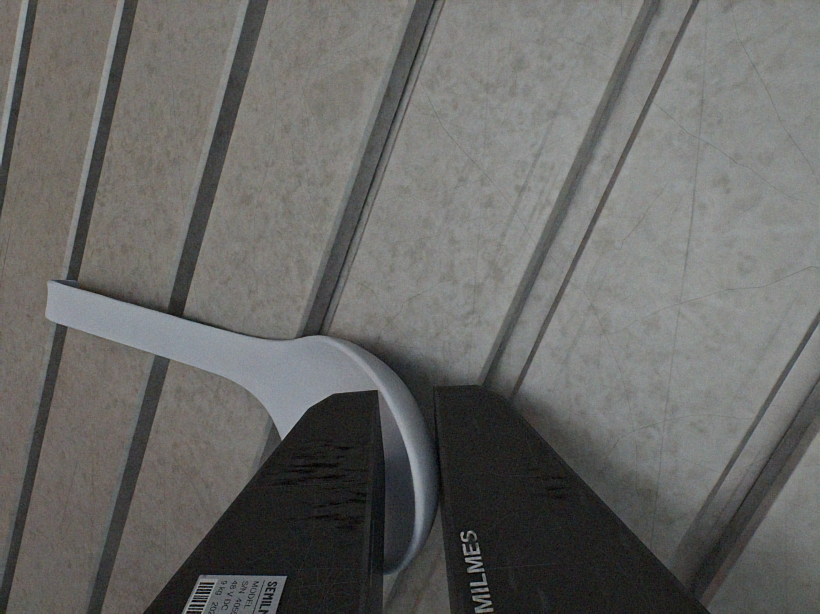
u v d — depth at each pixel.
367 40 0.144
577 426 0.127
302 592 0.072
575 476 0.089
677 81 0.113
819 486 0.107
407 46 0.144
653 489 0.120
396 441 0.121
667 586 0.070
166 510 0.194
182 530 0.191
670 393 0.117
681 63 0.112
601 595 0.070
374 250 0.148
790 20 0.103
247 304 0.170
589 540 0.077
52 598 0.231
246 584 0.074
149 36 0.180
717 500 0.126
